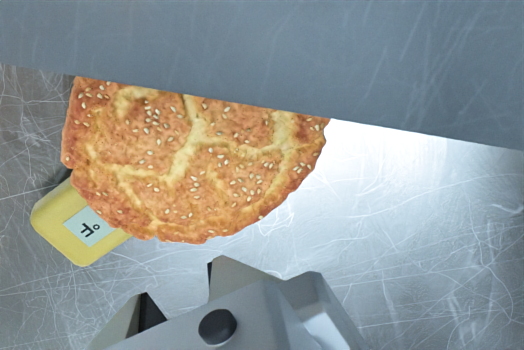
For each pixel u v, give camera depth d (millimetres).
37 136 265
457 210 255
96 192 235
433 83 94
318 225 269
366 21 91
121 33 97
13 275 309
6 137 268
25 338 331
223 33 95
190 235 242
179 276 294
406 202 257
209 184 232
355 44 93
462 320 284
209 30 95
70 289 308
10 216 290
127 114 221
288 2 91
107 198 236
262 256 281
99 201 237
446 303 280
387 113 98
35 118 261
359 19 91
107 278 301
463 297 277
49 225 263
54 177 275
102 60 100
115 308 310
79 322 319
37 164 273
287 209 267
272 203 237
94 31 97
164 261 291
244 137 223
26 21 98
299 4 91
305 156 229
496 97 94
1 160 274
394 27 91
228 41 95
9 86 255
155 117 220
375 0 89
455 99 95
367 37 92
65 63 101
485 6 87
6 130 266
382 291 282
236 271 146
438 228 261
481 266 268
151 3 94
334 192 259
